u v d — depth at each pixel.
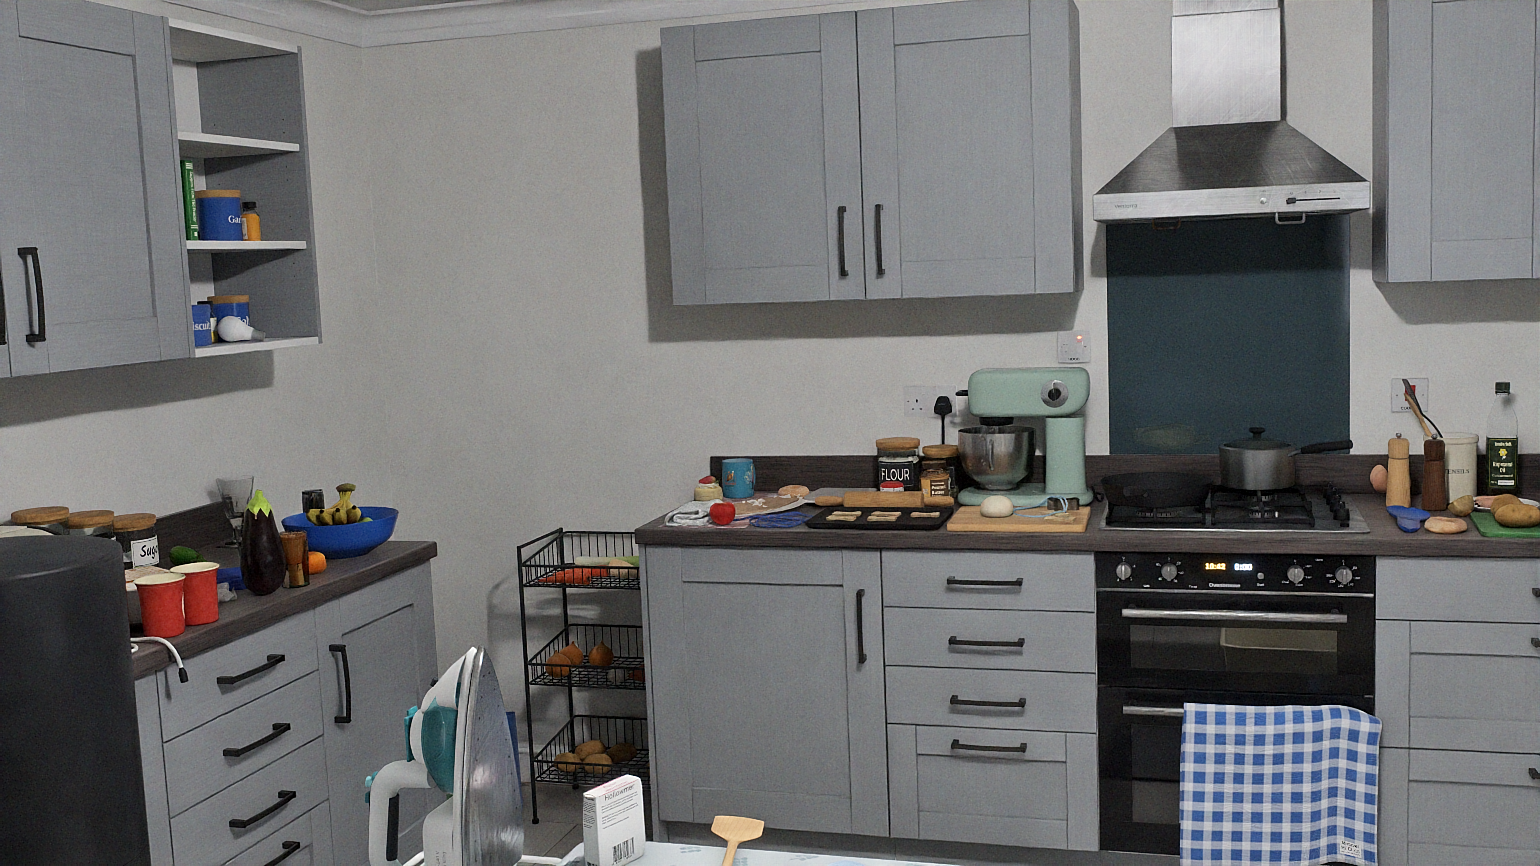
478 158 4.329
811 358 4.118
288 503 4.031
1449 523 3.182
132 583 2.860
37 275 2.689
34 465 3.151
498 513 4.447
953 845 3.605
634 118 4.181
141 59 3.014
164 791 2.683
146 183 3.027
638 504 4.316
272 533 3.047
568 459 4.361
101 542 1.950
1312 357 3.743
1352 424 3.742
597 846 1.584
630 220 4.220
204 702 2.793
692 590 3.663
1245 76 3.486
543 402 4.362
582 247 4.271
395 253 4.441
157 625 2.704
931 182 3.658
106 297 2.928
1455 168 3.325
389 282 4.458
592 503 4.356
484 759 1.503
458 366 4.427
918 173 3.665
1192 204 3.330
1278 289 3.747
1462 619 3.161
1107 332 3.885
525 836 4.080
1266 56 3.468
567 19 4.182
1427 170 3.332
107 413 3.364
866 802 3.589
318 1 4.033
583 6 4.157
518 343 4.363
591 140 4.225
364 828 3.340
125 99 2.983
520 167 4.295
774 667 3.626
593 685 4.425
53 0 2.782
